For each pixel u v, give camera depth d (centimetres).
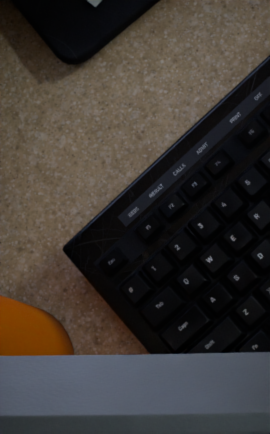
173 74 73.0
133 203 69.5
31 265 73.4
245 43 71.9
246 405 14.0
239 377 15.0
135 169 72.5
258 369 15.2
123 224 69.5
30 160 74.9
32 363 15.7
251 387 14.6
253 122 67.8
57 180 74.0
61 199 73.6
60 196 73.7
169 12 74.0
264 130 67.6
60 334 70.0
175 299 67.4
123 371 15.3
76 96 74.8
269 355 15.7
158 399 14.3
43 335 66.9
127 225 69.4
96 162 73.4
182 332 67.0
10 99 76.3
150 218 68.6
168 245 68.0
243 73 71.5
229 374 15.1
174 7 73.9
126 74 74.0
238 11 72.5
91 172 73.4
